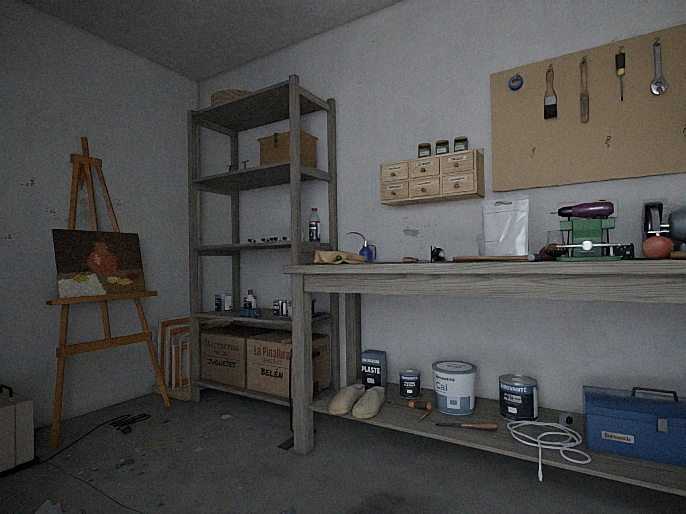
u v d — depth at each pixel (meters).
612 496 1.429
